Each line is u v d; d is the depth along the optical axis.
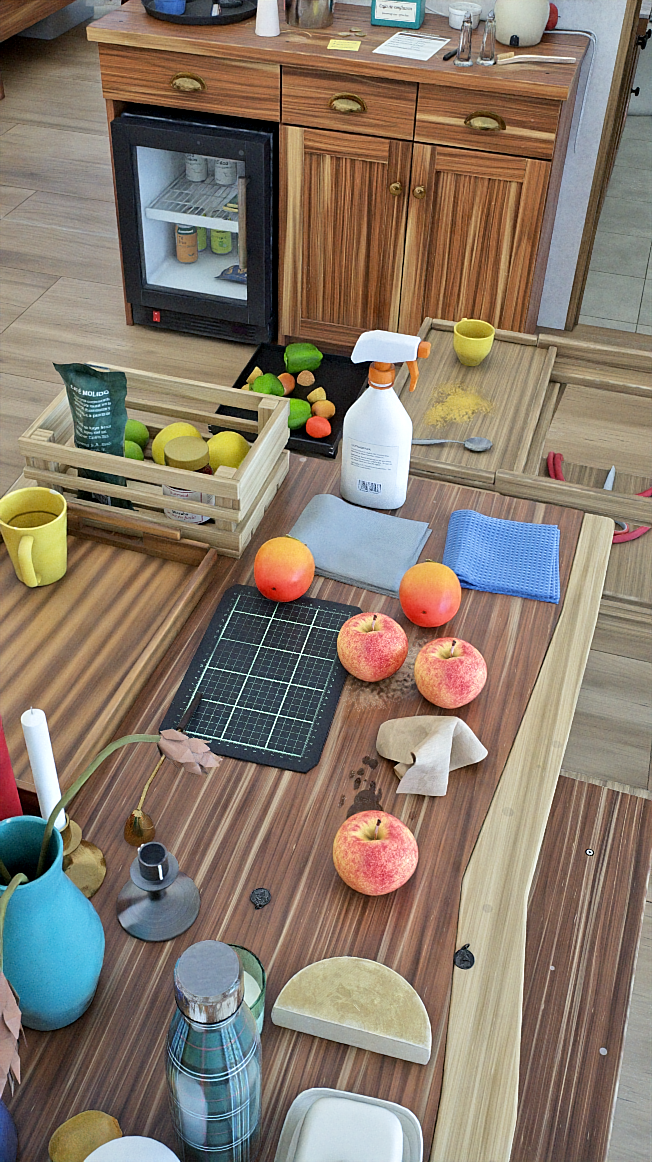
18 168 4.337
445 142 2.787
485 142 2.759
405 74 2.689
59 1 5.228
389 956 1.036
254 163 2.920
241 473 1.395
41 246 3.830
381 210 2.955
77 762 1.150
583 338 3.461
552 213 3.126
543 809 1.168
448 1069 0.958
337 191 2.957
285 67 2.785
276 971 1.021
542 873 1.462
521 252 2.909
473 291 3.024
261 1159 0.898
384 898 1.082
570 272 3.376
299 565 1.349
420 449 1.681
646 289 3.725
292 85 2.808
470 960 1.034
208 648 1.327
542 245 3.014
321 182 2.954
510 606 1.404
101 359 3.279
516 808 1.168
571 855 1.485
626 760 2.194
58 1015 0.942
